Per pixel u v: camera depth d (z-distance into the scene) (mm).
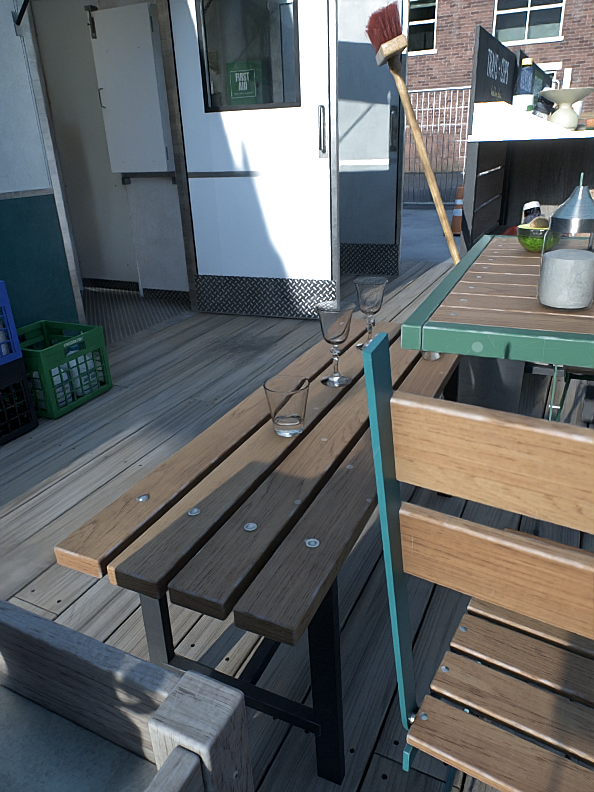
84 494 1721
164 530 795
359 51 3750
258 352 2838
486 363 1800
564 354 612
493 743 492
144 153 3407
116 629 1240
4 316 1949
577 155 2453
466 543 369
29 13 3568
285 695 1069
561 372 2000
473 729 504
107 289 4239
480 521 1529
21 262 2405
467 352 654
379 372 312
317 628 800
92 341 2317
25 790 399
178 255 3726
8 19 2202
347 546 764
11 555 1472
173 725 348
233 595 688
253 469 936
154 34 3129
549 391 2284
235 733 364
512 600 377
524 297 769
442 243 5524
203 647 1179
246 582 715
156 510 841
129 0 3217
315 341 2958
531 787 458
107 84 3341
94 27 3238
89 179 3883
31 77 2320
